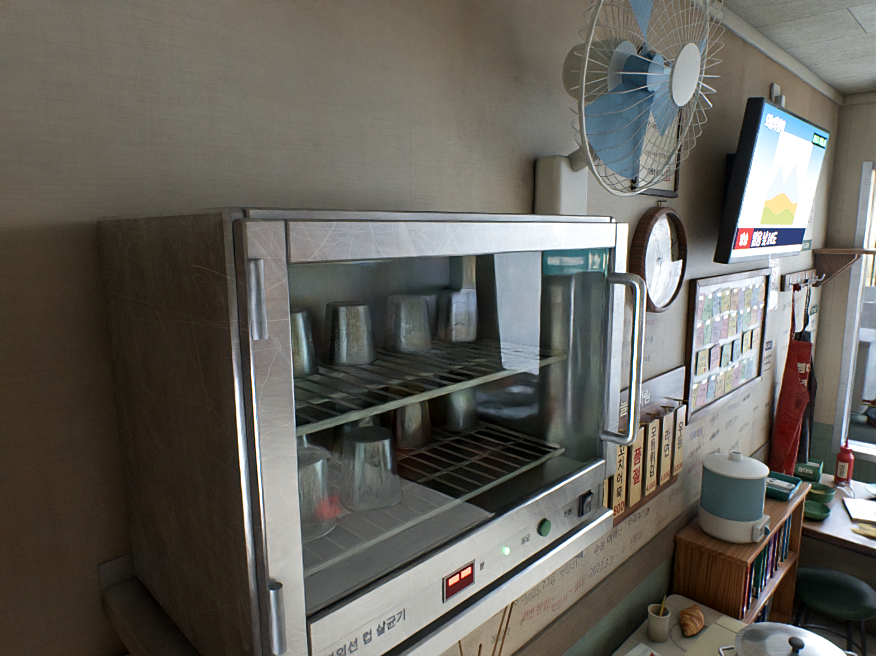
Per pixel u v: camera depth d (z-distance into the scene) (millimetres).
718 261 1571
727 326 1902
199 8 629
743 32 1706
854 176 2689
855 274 2734
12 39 518
